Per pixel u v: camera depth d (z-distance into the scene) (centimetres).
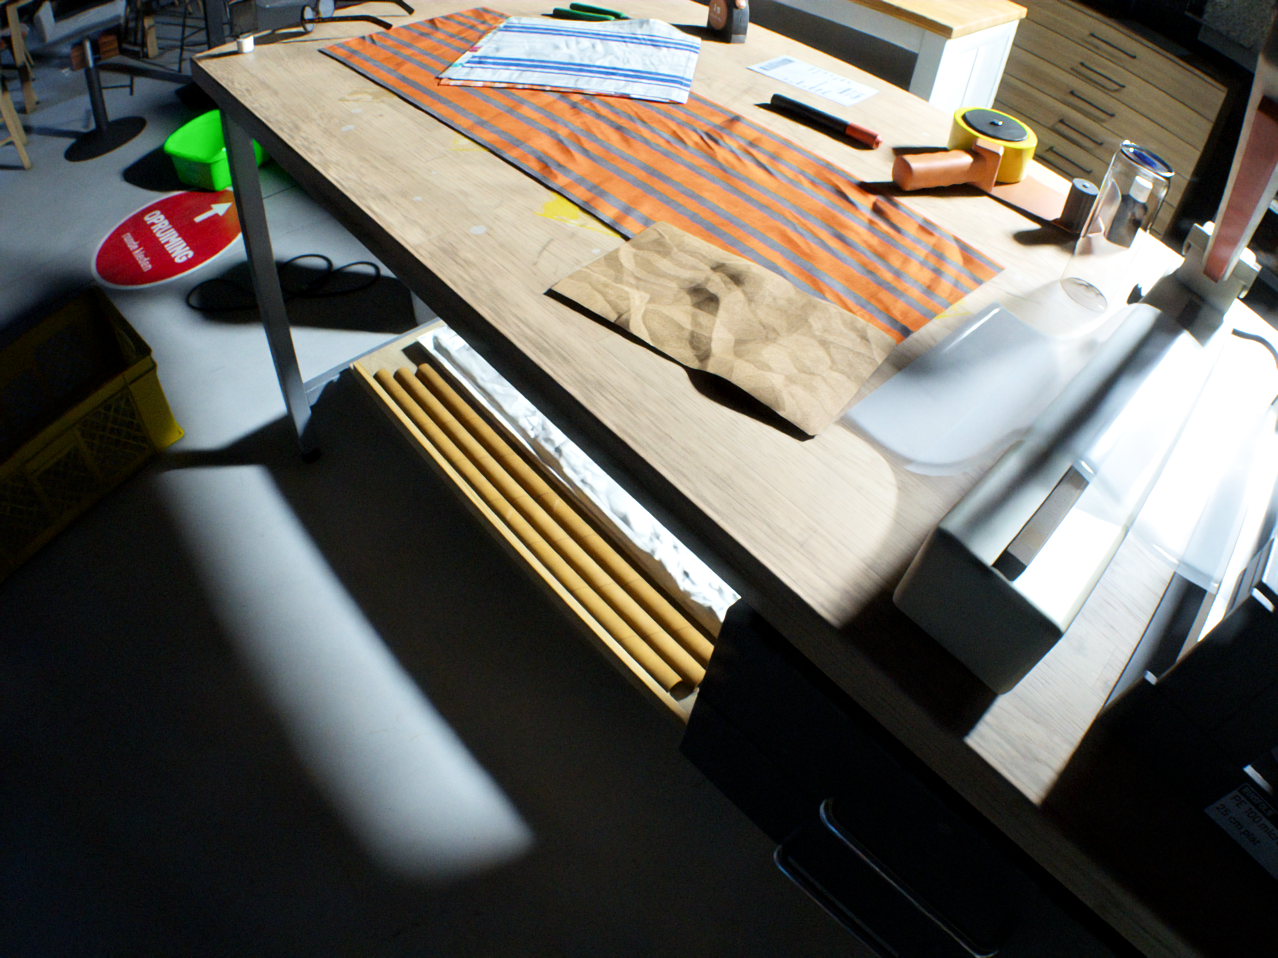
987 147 74.0
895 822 49.2
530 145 71.2
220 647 124.5
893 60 163.0
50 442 121.6
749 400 51.2
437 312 58.8
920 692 38.6
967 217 73.3
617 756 123.3
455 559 144.1
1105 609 43.3
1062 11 223.9
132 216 211.1
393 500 151.0
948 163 73.1
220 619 128.0
